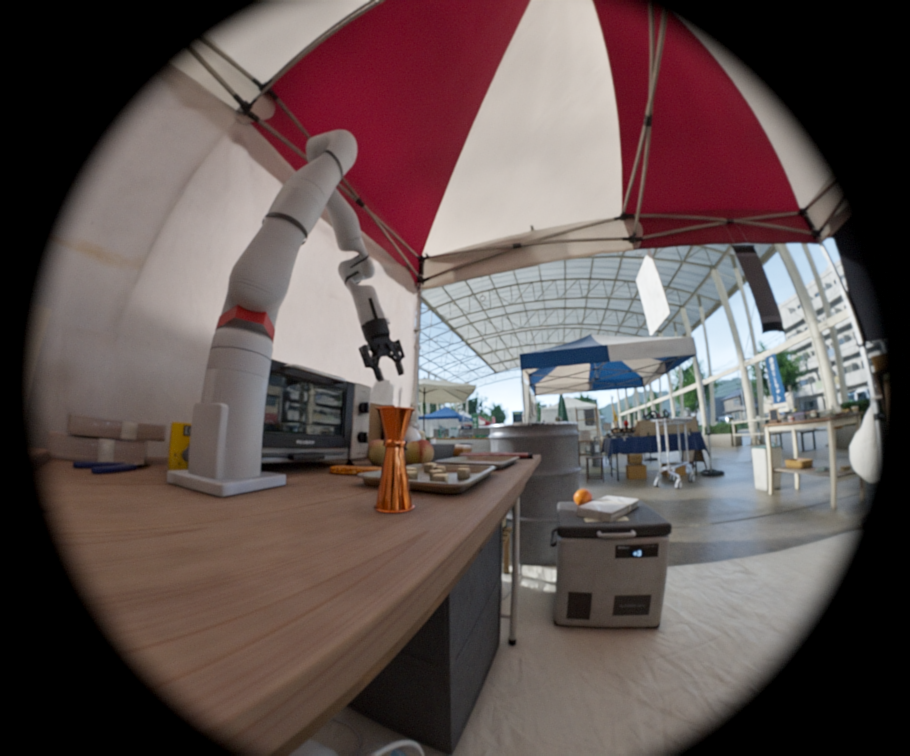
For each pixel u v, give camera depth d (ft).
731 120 2.271
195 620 0.177
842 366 8.061
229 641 0.169
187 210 1.619
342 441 1.922
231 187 2.040
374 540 0.556
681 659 1.417
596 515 2.857
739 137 2.427
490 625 1.974
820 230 2.408
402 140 3.632
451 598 1.269
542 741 0.994
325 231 3.492
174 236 1.562
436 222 5.680
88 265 0.917
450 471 1.793
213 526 0.470
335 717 1.169
